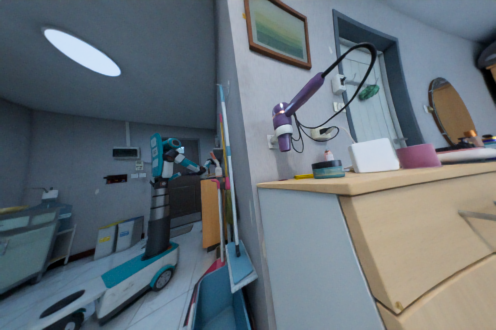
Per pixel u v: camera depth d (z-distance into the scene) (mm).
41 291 1447
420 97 1312
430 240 200
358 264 168
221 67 1039
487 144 1105
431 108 1311
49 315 802
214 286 755
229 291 777
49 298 1302
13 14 1189
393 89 1279
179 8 1081
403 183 200
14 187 1889
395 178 196
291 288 319
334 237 190
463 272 208
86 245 2006
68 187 2045
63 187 2032
